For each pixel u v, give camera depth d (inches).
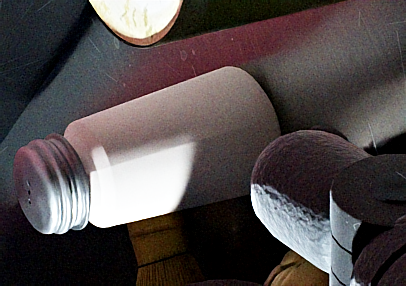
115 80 24.72
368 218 8.00
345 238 8.19
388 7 16.88
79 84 26.26
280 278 16.56
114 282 27.36
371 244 7.94
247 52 20.28
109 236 26.94
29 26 24.04
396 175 8.40
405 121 17.21
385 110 17.54
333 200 8.23
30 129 29.32
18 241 32.08
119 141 18.55
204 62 21.55
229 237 22.37
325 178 8.59
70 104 26.92
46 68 26.96
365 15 17.37
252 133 19.42
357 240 8.10
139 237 22.88
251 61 20.25
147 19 14.46
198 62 21.73
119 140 18.55
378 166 8.55
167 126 18.91
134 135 18.67
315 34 18.53
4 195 32.09
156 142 18.73
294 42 19.05
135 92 24.10
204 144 19.05
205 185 19.27
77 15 24.58
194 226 23.42
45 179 18.04
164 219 22.82
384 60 17.26
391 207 8.09
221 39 20.87
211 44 21.19
